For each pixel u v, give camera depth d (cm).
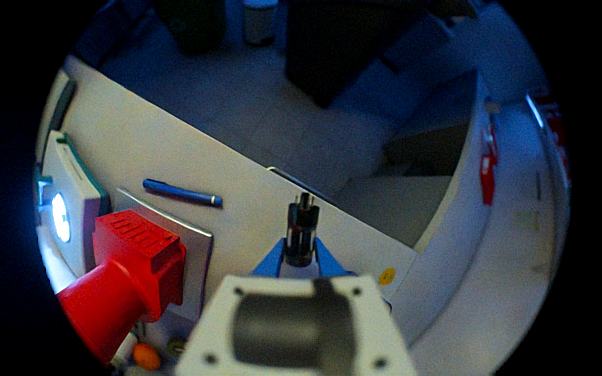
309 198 14.5
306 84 101.5
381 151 133.4
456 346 21.3
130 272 8.9
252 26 78.8
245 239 20.9
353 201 87.0
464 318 29.7
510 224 36.1
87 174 10.0
